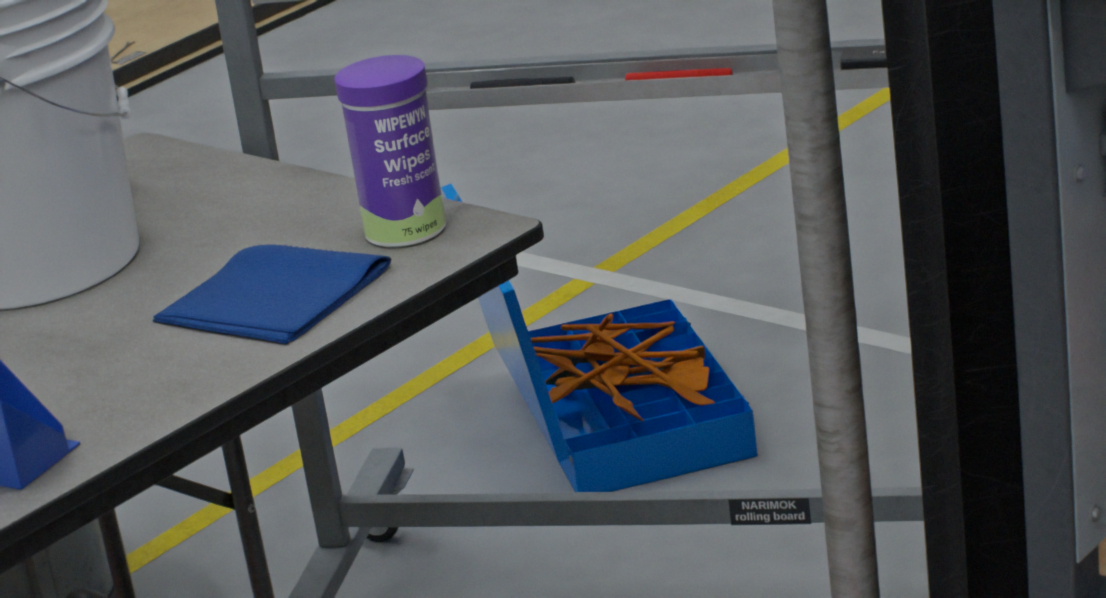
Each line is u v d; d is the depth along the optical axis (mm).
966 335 2006
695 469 3903
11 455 2481
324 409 3489
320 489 3521
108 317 2862
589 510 3444
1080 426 1747
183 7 6476
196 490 2972
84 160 2894
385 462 3773
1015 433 2044
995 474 2059
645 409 3962
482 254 2878
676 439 3875
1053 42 1626
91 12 2874
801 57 1716
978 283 1988
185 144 3354
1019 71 1645
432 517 3504
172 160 3305
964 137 1938
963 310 1997
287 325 2745
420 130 2886
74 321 2865
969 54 1911
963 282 1987
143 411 2625
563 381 4033
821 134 1739
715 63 3124
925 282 1858
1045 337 1718
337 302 2798
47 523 2466
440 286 2825
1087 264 1714
